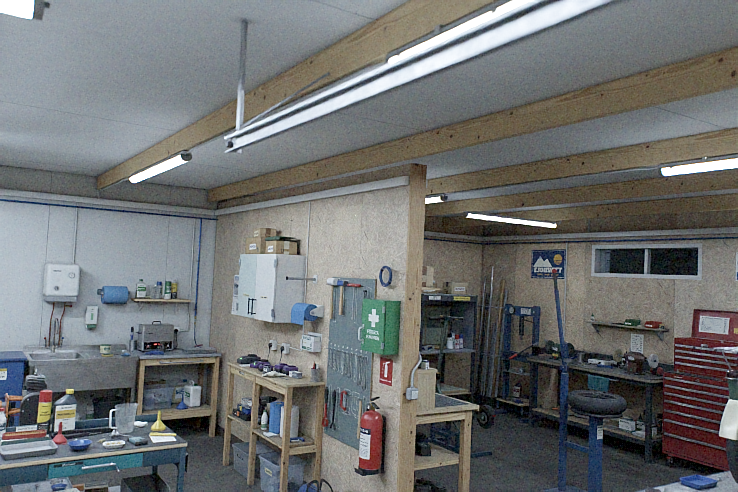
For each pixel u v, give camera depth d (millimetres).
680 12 2110
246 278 5785
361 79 1540
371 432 4184
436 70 1310
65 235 6530
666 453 6553
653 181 5227
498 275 9427
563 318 8379
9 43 2724
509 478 5856
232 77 3019
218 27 2408
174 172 6141
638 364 6906
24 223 6332
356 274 4734
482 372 9585
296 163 5298
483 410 6354
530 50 2494
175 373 7129
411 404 4196
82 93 3450
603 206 7011
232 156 5117
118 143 4813
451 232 9403
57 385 5940
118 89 3332
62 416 3536
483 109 3370
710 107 3174
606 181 5501
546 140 4032
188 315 7198
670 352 7127
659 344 7240
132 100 3537
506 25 1166
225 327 6945
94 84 3264
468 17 1817
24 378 6267
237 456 5668
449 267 9375
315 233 5324
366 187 4618
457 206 7252
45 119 4131
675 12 2112
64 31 2543
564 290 8394
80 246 6605
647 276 7408
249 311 5677
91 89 3361
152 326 6703
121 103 3616
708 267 6833
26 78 3228
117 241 6804
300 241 5549
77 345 6567
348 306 4772
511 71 2748
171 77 3071
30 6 1817
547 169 4630
